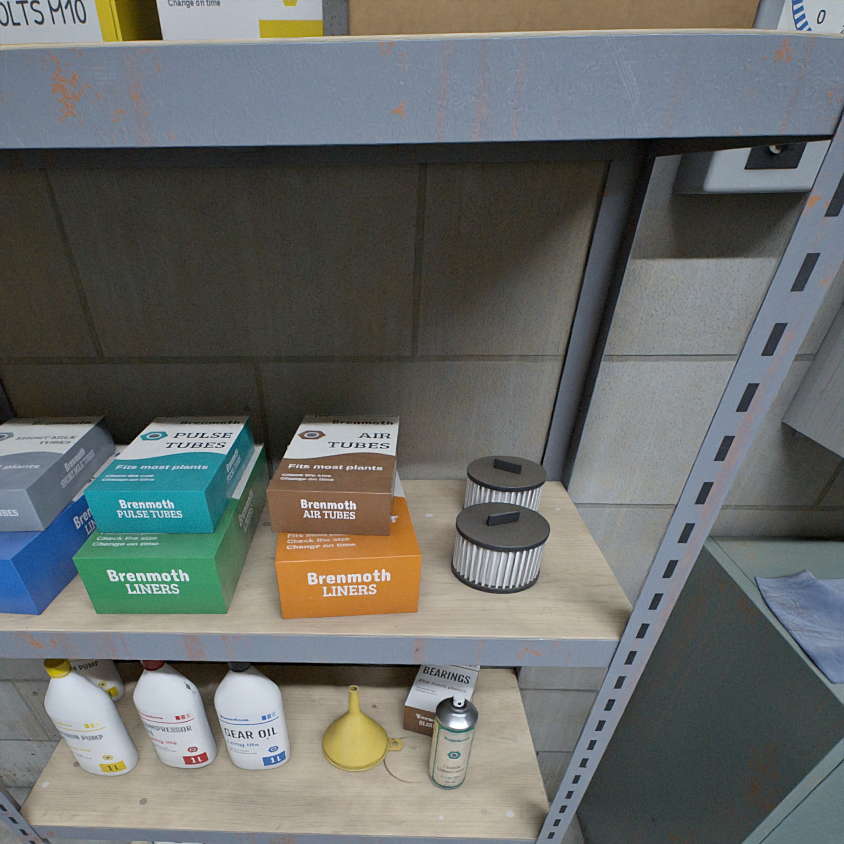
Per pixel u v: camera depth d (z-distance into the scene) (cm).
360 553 54.4
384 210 63.4
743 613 78.3
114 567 55.1
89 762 90.5
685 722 92.8
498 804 88.4
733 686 80.3
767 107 29.3
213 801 89.2
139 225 65.1
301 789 90.9
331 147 59.3
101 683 102.0
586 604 59.9
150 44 28.6
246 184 62.2
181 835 86.4
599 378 75.1
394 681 110.2
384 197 62.6
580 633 56.1
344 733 92.1
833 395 69.2
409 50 28.3
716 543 88.7
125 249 66.8
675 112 29.5
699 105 29.3
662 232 64.0
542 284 67.9
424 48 28.2
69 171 62.0
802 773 67.0
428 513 76.5
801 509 87.3
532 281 67.7
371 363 74.8
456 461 83.9
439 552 68.5
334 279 68.2
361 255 66.4
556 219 63.5
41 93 29.8
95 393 78.6
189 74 29.1
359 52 28.4
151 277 68.7
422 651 57.4
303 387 77.2
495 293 68.7
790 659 69.2
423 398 77.7
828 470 82.8
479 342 72.5
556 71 28.6
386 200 62.8
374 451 62.0
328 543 55.9
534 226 64.0
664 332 71.0
